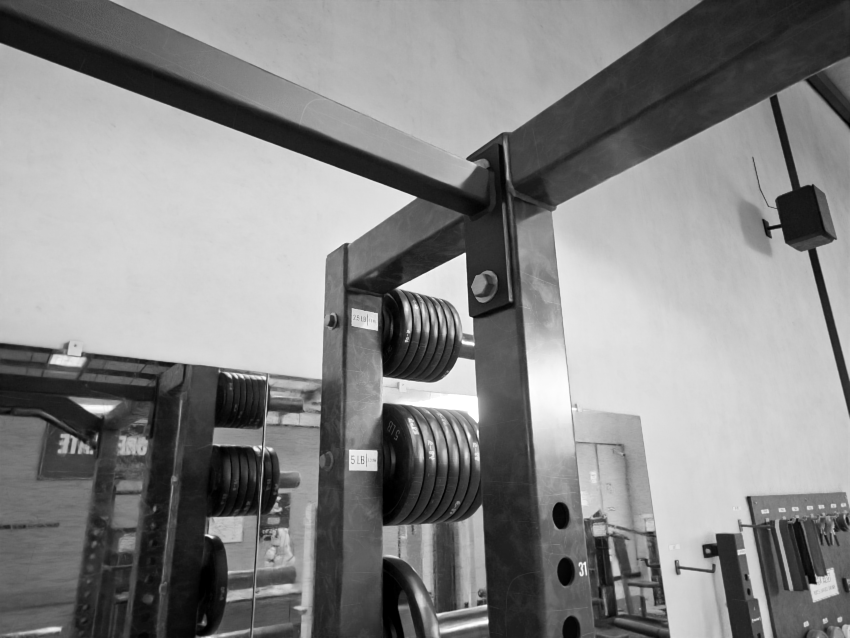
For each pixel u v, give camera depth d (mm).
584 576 548
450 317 985
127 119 1237
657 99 498
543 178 609
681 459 2288
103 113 1208
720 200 3265
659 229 2690
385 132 562
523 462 550
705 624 2099
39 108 1132
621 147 557
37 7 385
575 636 558
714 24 466
